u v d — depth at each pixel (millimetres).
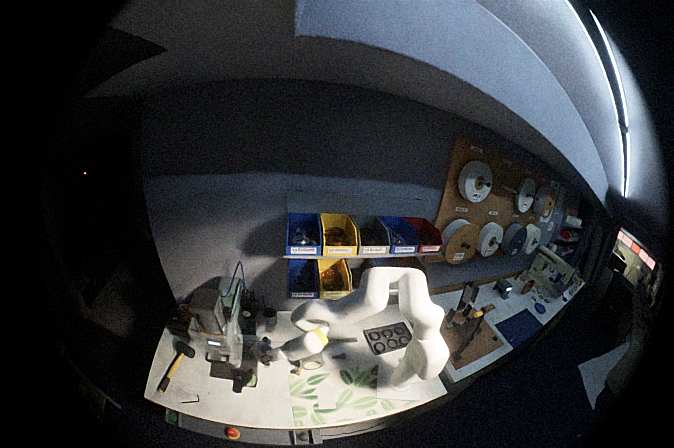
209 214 783
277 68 502
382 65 432
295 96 677
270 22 217
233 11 154
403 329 1083
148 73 256
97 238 1955
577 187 1387
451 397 1081
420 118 821
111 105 358
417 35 321
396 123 812
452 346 913
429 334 544
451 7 281
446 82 443
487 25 309
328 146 796
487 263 1399
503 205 1139
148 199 655
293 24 235
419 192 982
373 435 1010
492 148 970
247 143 709
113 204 2100
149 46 163
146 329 1242
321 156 807
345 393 707
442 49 343
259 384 665
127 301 1375
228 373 662
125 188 1932
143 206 2336
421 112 810
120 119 1346
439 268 1255
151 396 353
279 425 513
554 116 493
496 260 1424
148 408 552
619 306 1097
